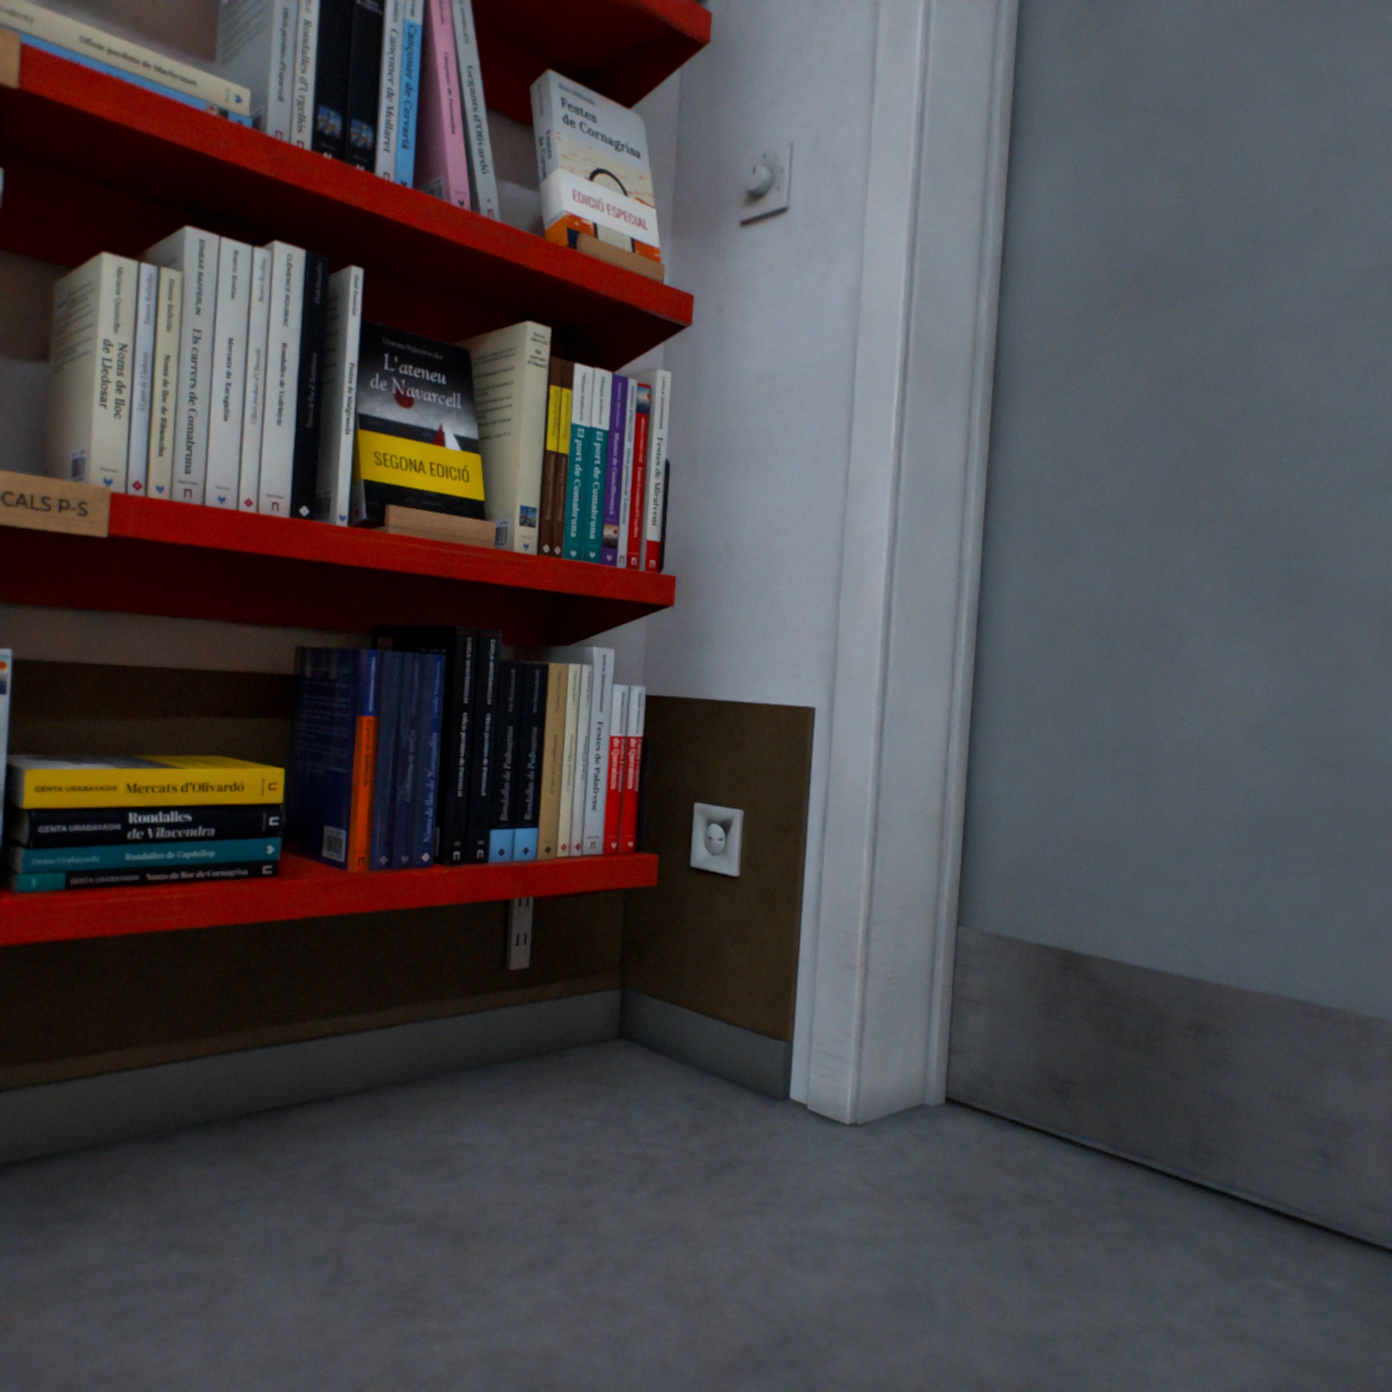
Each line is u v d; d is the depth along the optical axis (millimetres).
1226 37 1302
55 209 1129
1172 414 1329
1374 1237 1156
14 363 1137
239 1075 1308
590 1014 1647
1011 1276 1056
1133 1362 929
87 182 1147
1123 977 1344
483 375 1305
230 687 1284
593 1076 1516
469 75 1182
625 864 1351
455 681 1211
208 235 1019
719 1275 1024
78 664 1179
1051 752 1419
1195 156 1321
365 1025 1417
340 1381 838
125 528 965
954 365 1454
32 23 921
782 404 1535
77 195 1142
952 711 1485
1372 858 1169
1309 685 1217
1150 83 1362
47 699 1161
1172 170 1340
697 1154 1286
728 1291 998
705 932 1582
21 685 1145
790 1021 1474
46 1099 1174
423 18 1162
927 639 1445
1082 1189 1258
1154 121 1357
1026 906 1435
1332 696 1201
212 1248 1014
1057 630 1419
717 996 1562
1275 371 1252
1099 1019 1362
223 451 1038
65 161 1107
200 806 1043
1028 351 1461
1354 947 1178
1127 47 1383
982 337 1474
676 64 1413
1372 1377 929
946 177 1422
